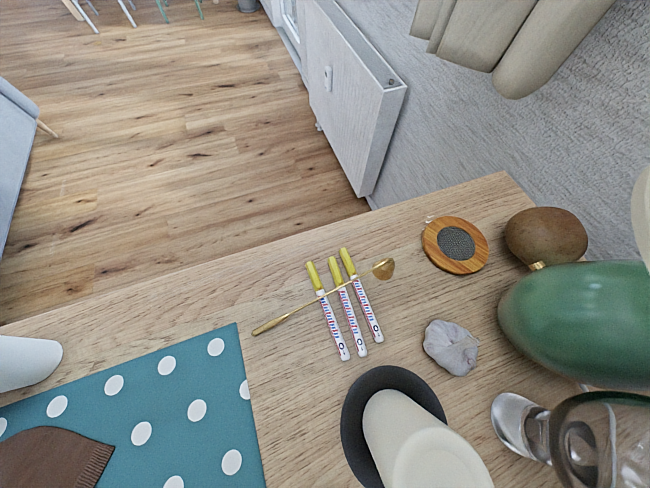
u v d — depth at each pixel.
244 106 1.681
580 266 0.200
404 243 0.322
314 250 0.315
